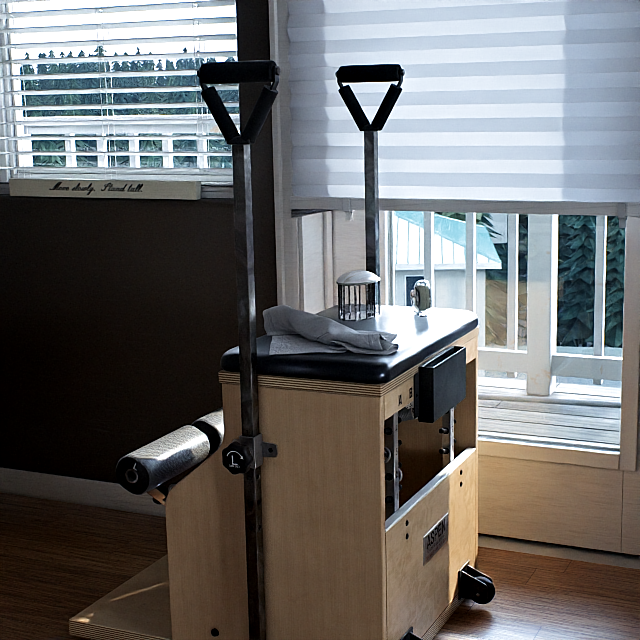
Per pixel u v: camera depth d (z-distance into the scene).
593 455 2.851
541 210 2.613
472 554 2.682
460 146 2.688
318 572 2.229
